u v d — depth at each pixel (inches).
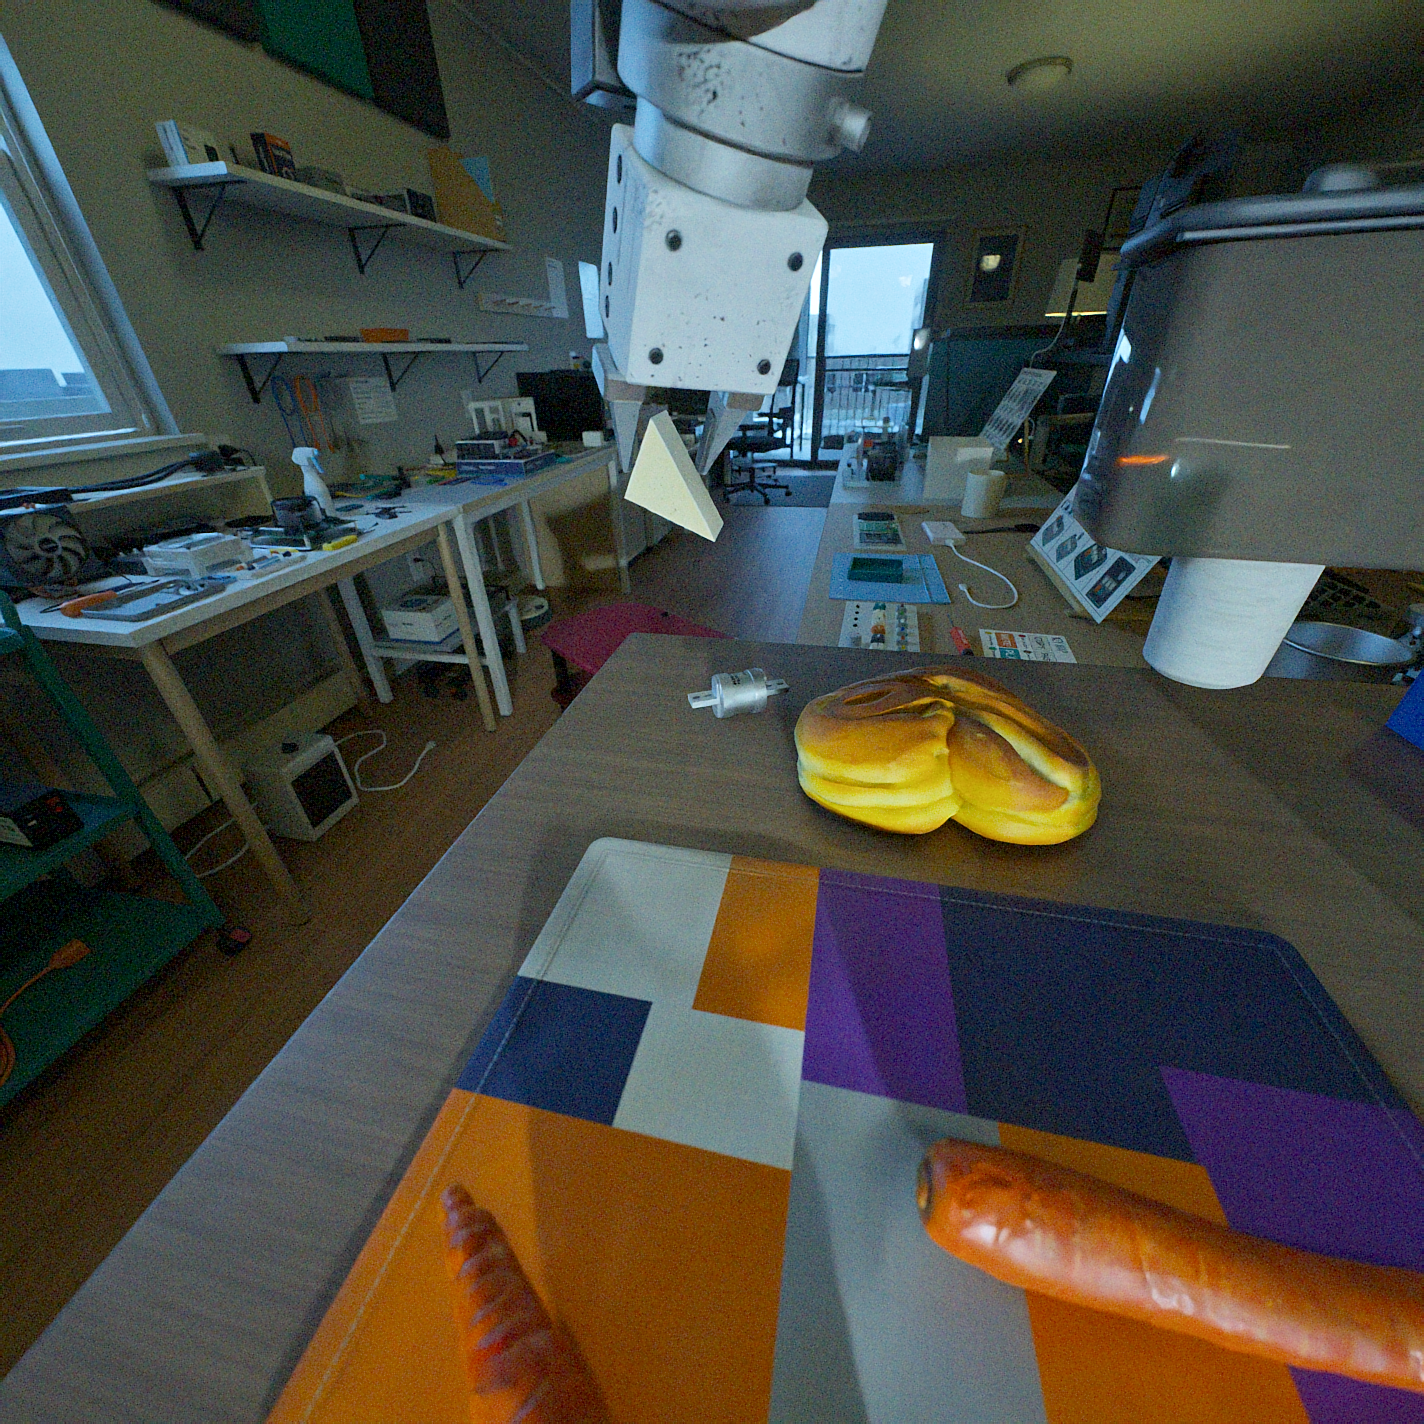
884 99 144.95
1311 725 14.55
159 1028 46.89
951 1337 5.64
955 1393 5.33
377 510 67.96
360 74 79.12
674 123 7.25
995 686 13.14
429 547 103.59
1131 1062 7.75
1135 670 17.20
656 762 13.87
